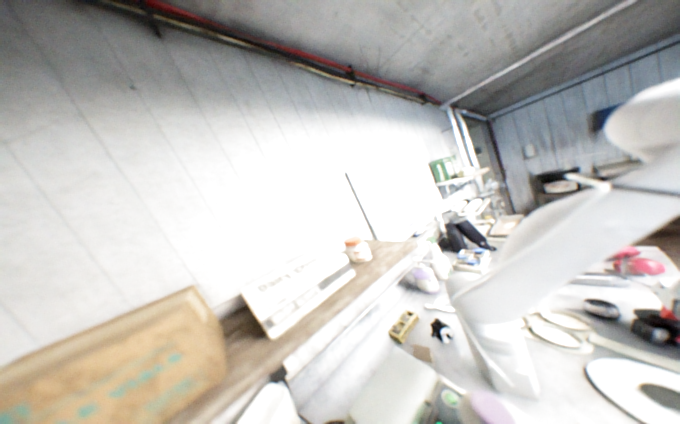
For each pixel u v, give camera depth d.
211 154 0.390
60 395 0.148
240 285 0.388
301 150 0.534
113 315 0.278
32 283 0.241
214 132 0.401
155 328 0.186
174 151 0.354
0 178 0.238
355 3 0.476
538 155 2.138
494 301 0.275
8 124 0.247
